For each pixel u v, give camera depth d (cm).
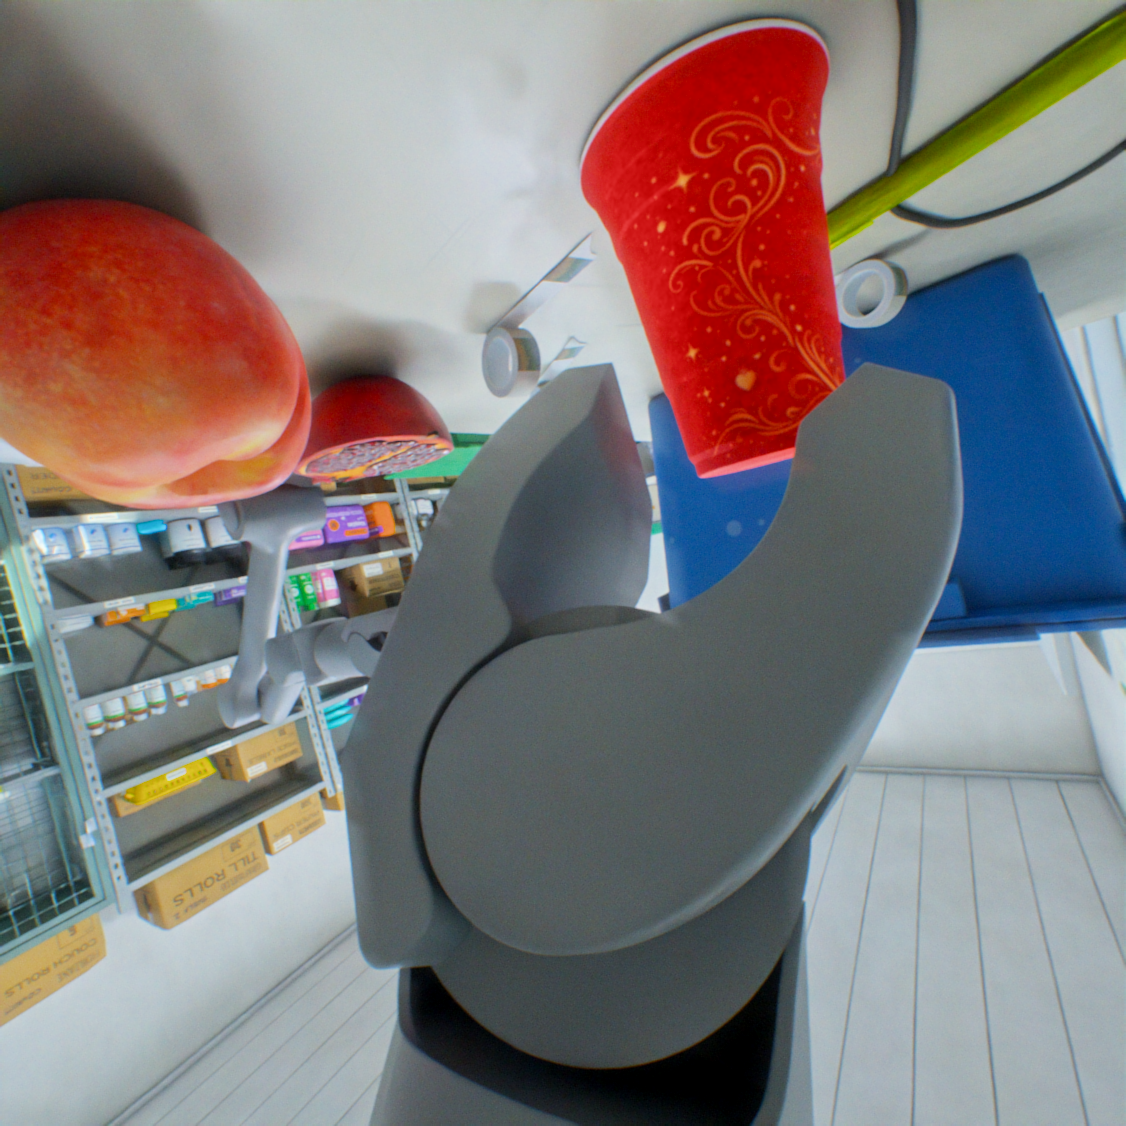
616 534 14.9
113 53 11.9
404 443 30.5
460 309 26.9
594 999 7.3
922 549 7.9
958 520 8.3
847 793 343.8
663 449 54.3
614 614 10.2
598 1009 7.2
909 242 32.1
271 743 277.1
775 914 7.1
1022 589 38.9
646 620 8.5
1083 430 37.1
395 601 395.2
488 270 23.9
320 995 279.9
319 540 316.5
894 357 42.3
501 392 30.4
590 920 6.6
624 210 17.5
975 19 16.9
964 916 233.6
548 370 39.1
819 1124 171.8
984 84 19.9
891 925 237.4
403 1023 8.4
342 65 13.3
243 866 254.4
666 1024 6.9
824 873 278.4
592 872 6.9
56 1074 225.8
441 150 16.5
